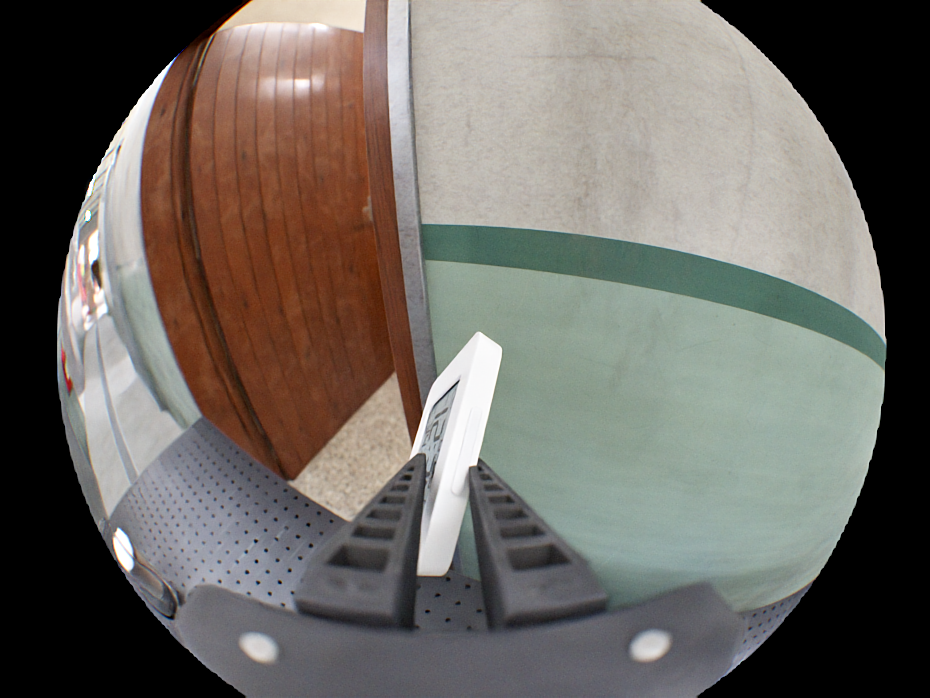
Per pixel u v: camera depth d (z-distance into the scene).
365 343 1.792
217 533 0.354
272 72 0.790
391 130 0.224
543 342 0.271
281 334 1.246
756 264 0.168
